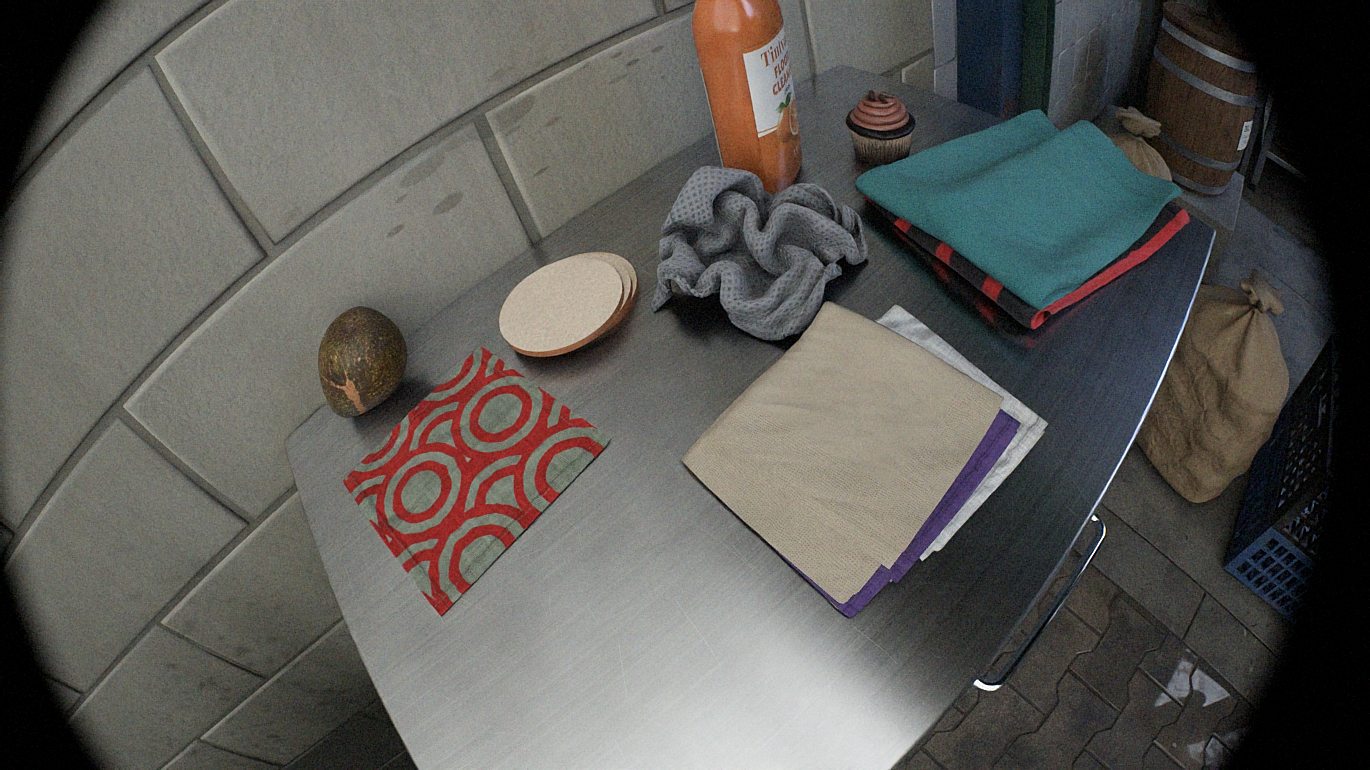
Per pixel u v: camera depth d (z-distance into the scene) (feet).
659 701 0.929
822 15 1.987
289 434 1.587
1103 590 3.083
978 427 1.025
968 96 2.446
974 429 1.027
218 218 1.146
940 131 1.728
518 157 1.625
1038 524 0.937
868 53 2.260
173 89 0.899
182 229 1.089
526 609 1.089
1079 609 3.075
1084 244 1.189
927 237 1.386
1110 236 1.190
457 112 1.427
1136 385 1.029
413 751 0.939
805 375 1.198
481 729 0.951
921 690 0.830
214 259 1.189
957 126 1.730
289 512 1.715
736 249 1.528
